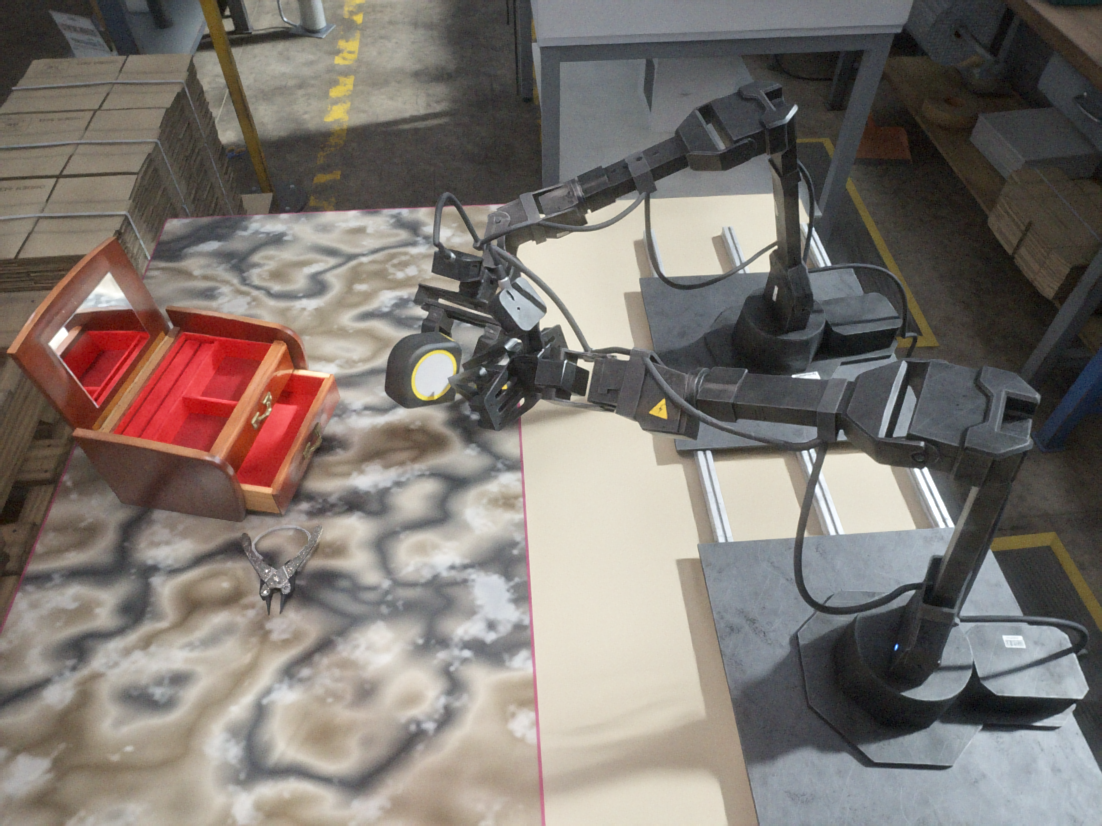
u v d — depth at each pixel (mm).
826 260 1426
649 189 958
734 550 1031
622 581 1031
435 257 886
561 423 1203
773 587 996
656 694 934
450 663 957
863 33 2098
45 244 1680
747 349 1217
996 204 2555
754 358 1221
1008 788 844
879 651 857
